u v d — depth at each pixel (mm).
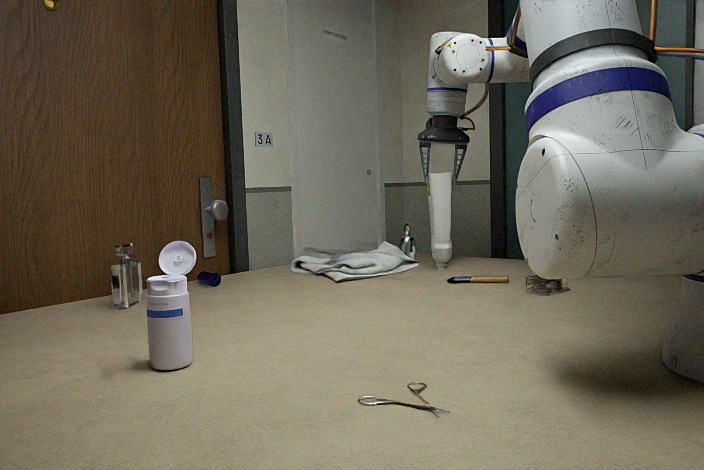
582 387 652
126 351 857
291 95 1861
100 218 1401
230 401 644
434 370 727
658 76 640
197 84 1608
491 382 678
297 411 609
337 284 1373
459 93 1460
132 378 733
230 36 1663
